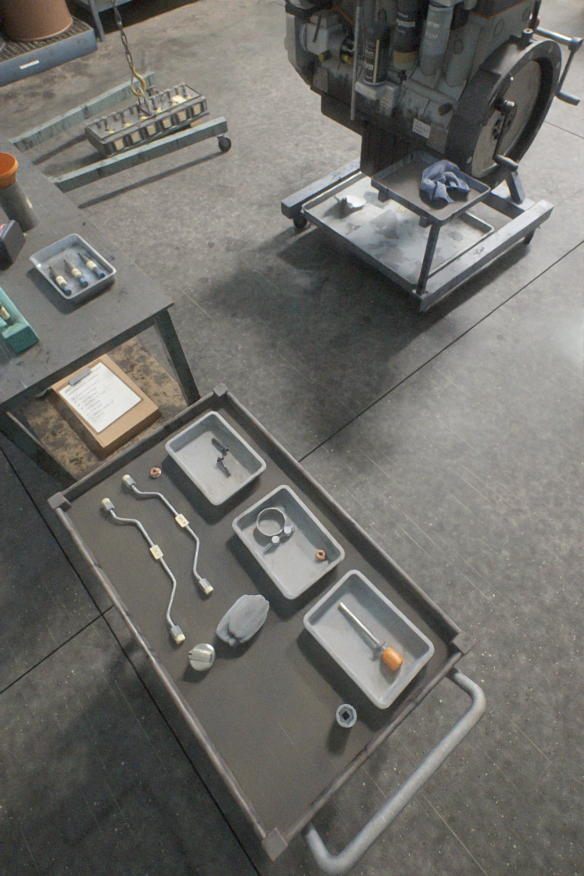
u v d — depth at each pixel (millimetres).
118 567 987
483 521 1898
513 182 2530
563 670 1625
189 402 1769
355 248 2511
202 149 3313
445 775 1494
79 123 3557
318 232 2820
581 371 2241
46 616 1786
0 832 1470
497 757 1511
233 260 2729
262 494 1055
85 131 3156
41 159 3336
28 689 1665
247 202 2993
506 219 2807
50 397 1995
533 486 1963
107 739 1581
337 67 2034
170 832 1452
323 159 3191
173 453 1075
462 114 1702
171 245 2818
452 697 1599
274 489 1060
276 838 733
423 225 1614
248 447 1074
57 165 3290
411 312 2472
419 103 1847
